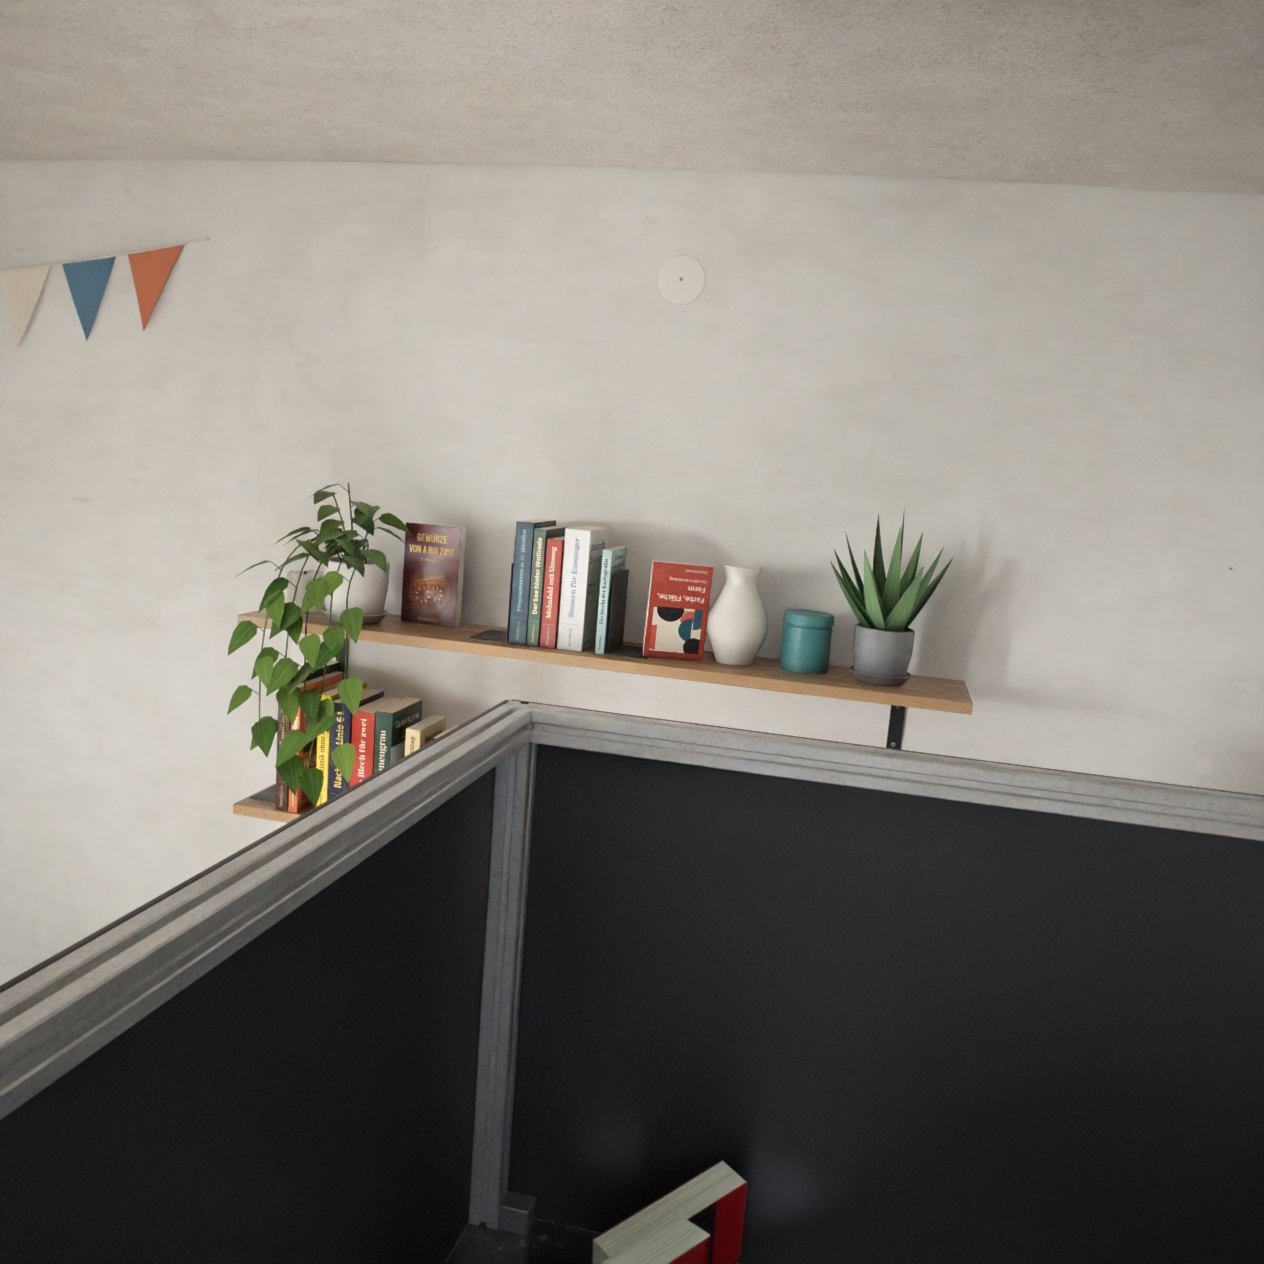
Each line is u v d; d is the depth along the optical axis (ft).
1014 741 6.571
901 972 4.403
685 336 6.673
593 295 6.758
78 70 5.420
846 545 6.632
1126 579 6.318
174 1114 2.518
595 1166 4.809
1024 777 4.075
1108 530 6.305
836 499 6.609
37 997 1.962
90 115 6.237
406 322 7.033
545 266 6.797
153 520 7.605
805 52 4.520
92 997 1.987
